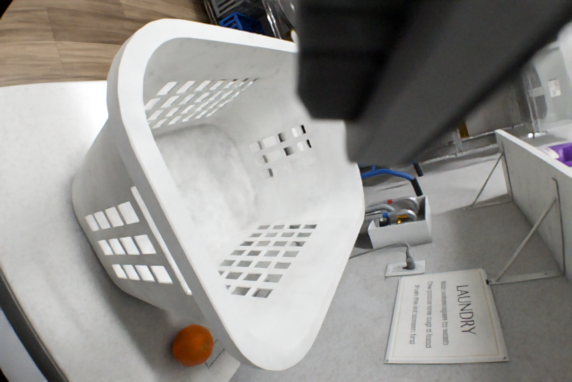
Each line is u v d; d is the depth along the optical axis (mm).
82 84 397
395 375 519
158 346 414
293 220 622
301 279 412
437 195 1346
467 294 649
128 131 182
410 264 832
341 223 558
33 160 324
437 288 713
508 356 458
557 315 487
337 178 644
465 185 1338
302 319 336
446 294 678
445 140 2023
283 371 629
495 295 614
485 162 1560
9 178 296
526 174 753
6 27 912
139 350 388
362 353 603
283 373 623
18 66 967
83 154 382
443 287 707
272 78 547
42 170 332
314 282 399
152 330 413
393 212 1040
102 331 352
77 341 322
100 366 336
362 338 647
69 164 363
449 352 517
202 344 424
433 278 758
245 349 228
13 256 285
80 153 379
